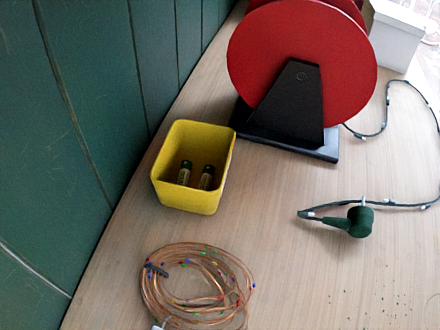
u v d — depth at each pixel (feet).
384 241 1.139
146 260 1.087
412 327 0.909
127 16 0.903
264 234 1.172
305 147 1.379
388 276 1.047
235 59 1.216
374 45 1.825
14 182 0.627
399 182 1.317
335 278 1.059
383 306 0.977
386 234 1.158
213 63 1.823
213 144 1.313
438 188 1.296
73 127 0.818
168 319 0.981
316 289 1.037
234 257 1.101
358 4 2.094
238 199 1.263
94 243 1.126
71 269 0.983
